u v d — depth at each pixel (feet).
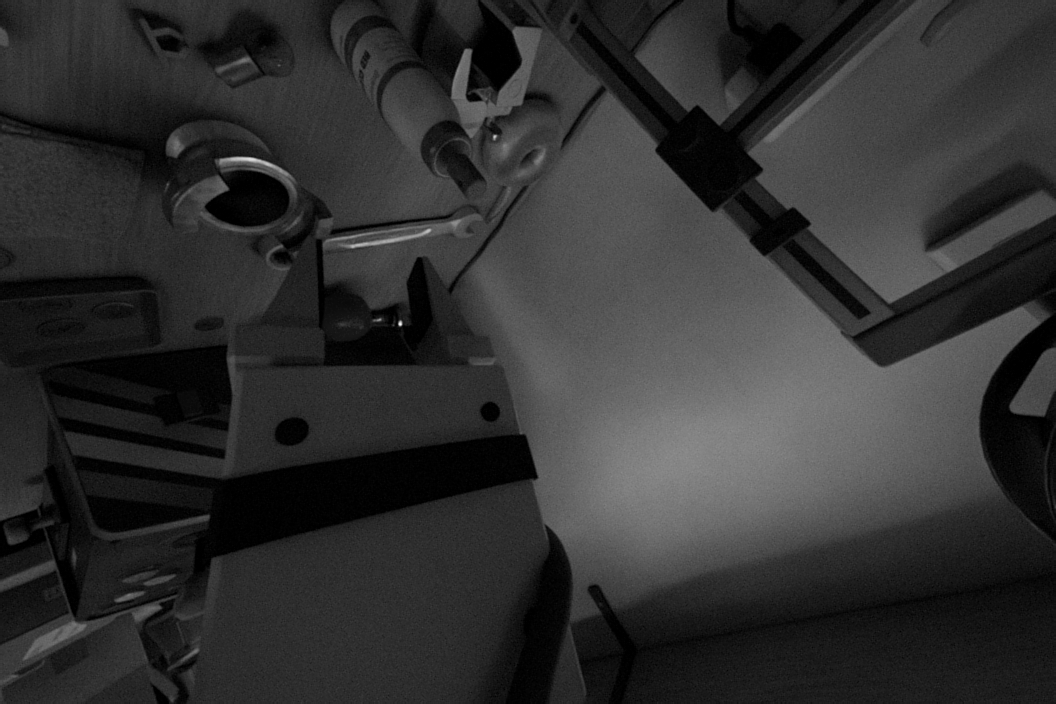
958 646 1.119
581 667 2.073
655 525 1.761
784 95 0.700
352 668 0.226
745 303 1.428
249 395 0.268
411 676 0.237
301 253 0.402
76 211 0.804
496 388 0.381
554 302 1.870
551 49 1.193
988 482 1.179
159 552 1.223
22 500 1.531
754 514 1.528
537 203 1.840
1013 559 1.178
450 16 0.940
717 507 1.599
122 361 1.207
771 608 1.553
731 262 1.432
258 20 0.748
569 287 1.812
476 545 0.294
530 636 0.258
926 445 1.235
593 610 2.028
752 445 1.491
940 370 1.193
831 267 0.693
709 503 1.614
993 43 1.054
